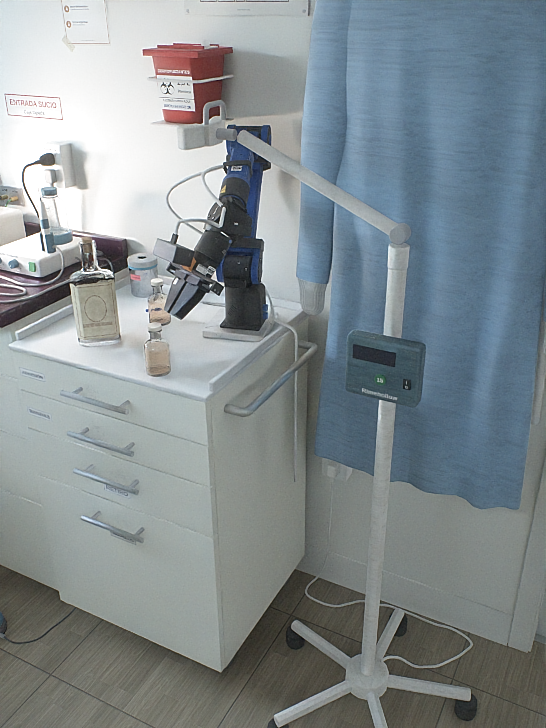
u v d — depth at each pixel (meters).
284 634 1.908
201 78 1.496
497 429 1.438
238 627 1.712
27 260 1.747
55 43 1.772
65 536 1.752
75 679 1.786
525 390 1.386
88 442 1.498
